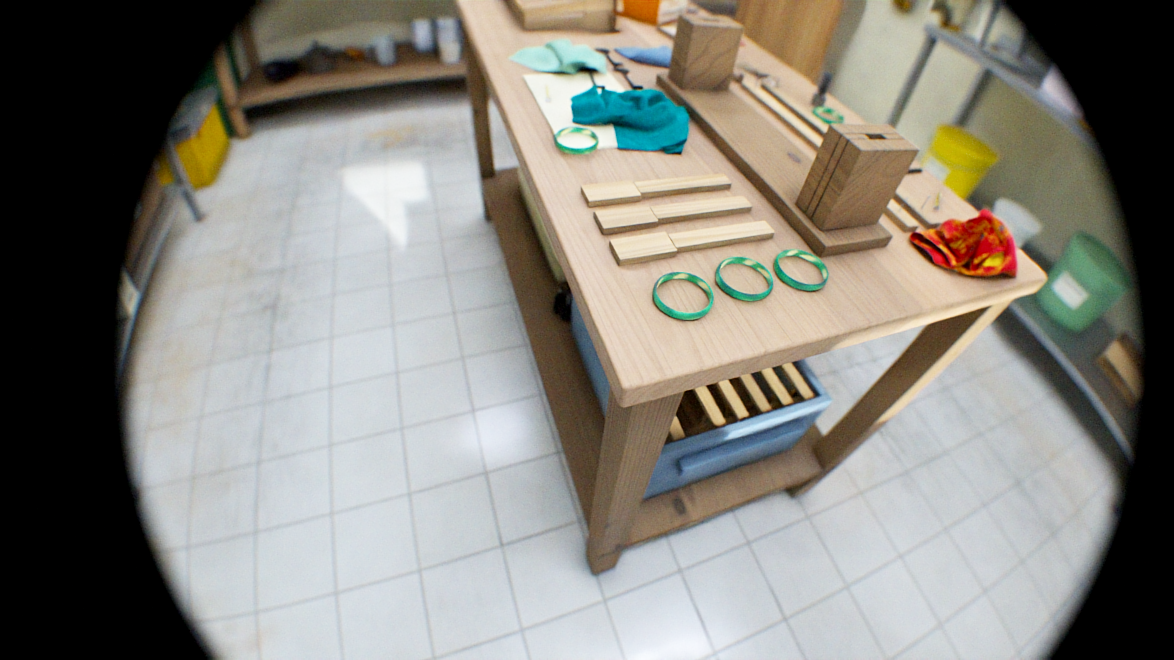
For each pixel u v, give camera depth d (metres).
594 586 1.048
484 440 1.242
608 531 0.780
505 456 1.221
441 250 1.691
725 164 0.654
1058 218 1.788
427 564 1.029
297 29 2.209
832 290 0.507
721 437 0.854
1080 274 1.439
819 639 1.022
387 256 1.639
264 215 1.714
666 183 0.583
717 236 0.525
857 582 1.116
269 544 0.994
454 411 1.286
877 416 0.890
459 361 1.393
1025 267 0.606
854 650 1.012
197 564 0.924
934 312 0.521
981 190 2.116
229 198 1.764
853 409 0.951
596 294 0.457
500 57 0.827
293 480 1.099
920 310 0.508
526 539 1.096
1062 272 1.521
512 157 2.152
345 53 2.365
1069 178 1.686
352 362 1.342
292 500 1.068
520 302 1.304
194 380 1.224
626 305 0.453
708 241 0.517
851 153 0.469
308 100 2.371
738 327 0.453
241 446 1.129
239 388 1.233
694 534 1.152
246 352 1.311
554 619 0.994
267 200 1.776
